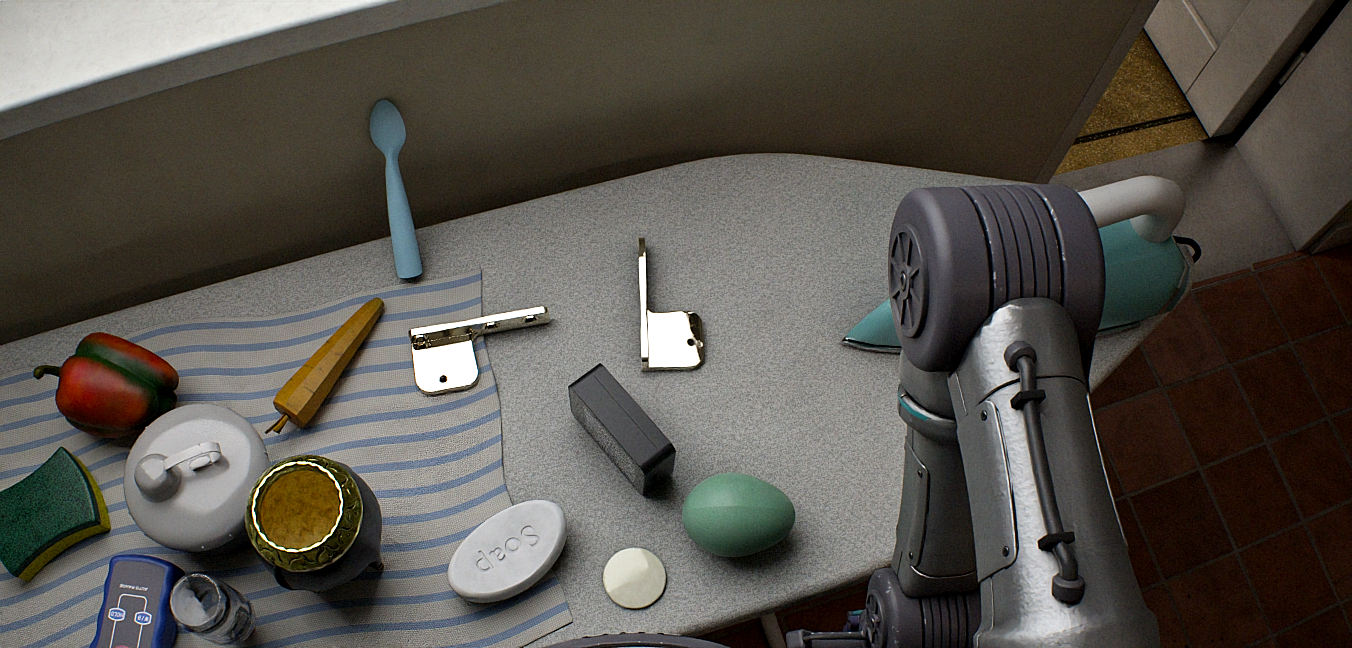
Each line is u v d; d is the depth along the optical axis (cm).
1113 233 80.7
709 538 73.3
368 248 86.7
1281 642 161.7
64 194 76.8
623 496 78.9
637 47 83.8
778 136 102.0
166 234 85.8
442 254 86.7
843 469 80.2
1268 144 192.4
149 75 65.4
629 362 83.3
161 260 88.8
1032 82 106.3
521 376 82.5
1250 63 183.4
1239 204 196.2
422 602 75.1
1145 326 86.1
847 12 87.4
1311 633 162.3
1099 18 98.6
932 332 45.6
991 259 44.4
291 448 79.5
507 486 78.9
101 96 65.4
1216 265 190.5
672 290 85.9
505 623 74.8
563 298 85.3
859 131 105.5
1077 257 44.5
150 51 64.9
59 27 65.7
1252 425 177.7
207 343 82.8
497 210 88.7
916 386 51.9
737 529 72.6
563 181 98.0
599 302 85.3
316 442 79.7
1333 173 177.1
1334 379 181.8
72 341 82.5
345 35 68.4
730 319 85.0
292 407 77.5
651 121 93.6
